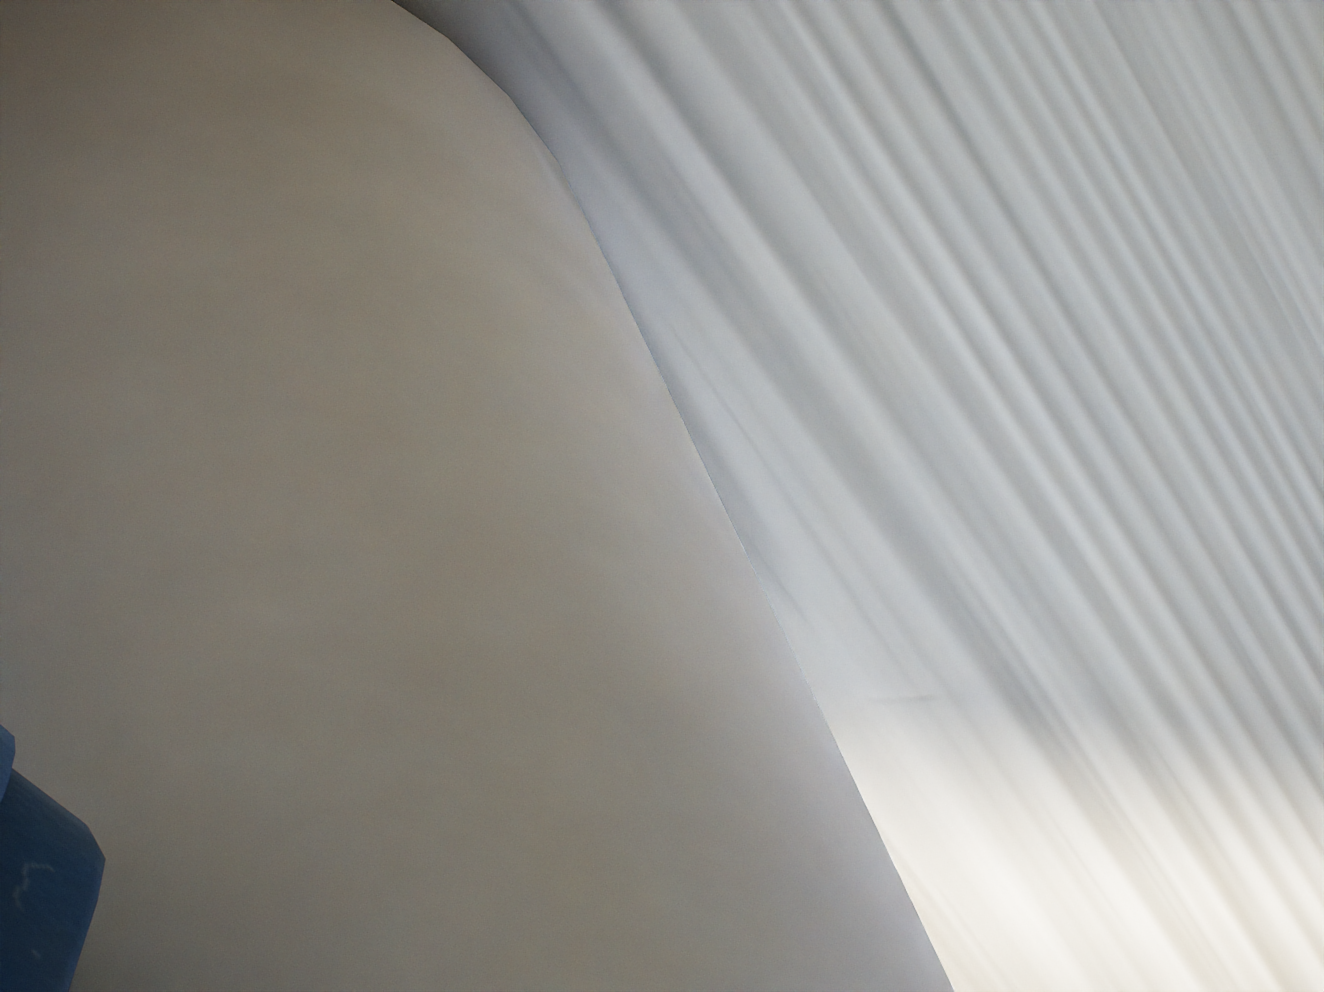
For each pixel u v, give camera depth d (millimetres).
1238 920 193
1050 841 185
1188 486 175
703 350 161
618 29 151
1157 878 189
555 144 153
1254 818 189
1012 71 159
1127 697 181
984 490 171
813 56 155
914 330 165
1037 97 160
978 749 180
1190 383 172
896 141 159
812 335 163
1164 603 179
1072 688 180
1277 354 173
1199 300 169
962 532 172
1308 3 162
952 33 157
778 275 160
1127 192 165
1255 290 170
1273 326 172
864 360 165
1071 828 185
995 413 169
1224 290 170
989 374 167
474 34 149
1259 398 174
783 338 162
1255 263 169
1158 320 169
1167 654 181
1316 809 191
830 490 168
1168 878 190
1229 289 170
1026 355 168
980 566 173
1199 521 177
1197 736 185
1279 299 171
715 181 157
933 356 166
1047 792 183
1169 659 181
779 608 171
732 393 163
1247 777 188
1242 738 186
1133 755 184
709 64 153
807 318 162
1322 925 196
